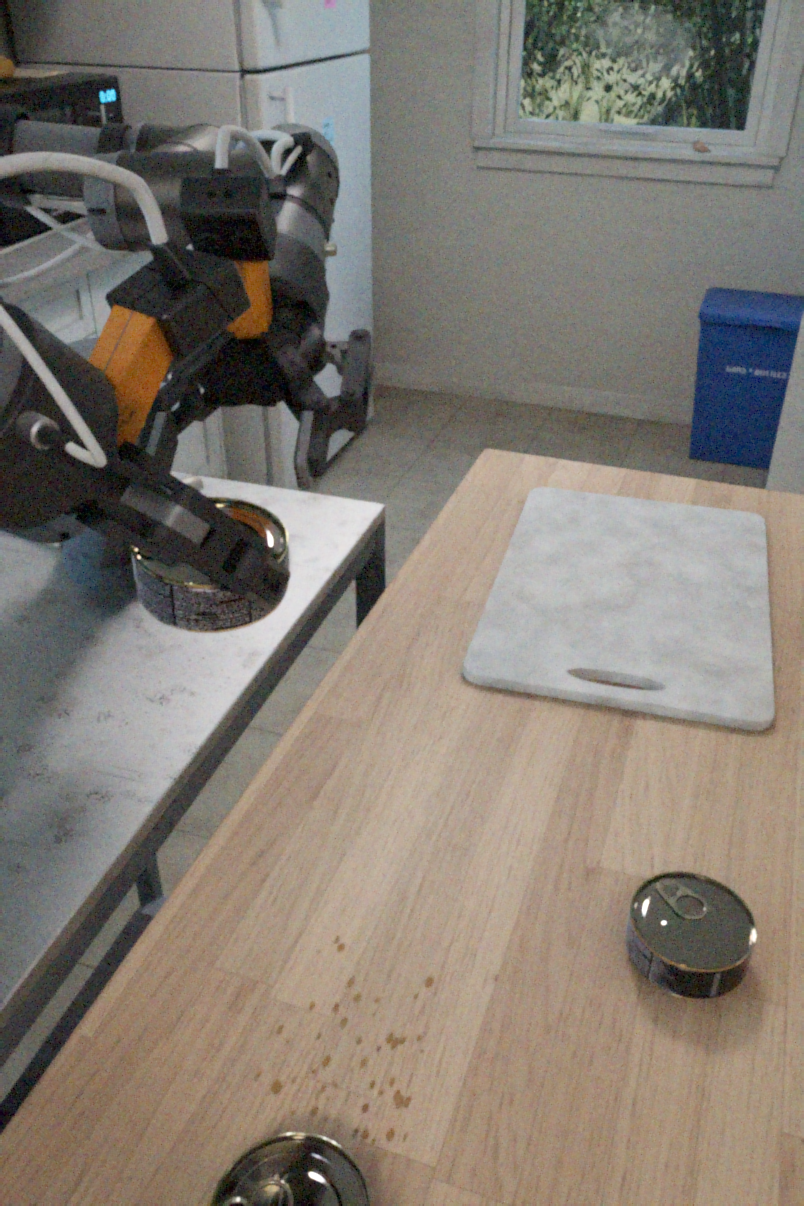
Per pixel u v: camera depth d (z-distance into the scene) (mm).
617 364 3723
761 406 3304
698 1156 533
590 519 1113
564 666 882
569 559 1038
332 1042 587
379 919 662
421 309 3864
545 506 1138
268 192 629
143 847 705
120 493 402
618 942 649
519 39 3349
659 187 3378
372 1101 557
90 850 672
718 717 829
